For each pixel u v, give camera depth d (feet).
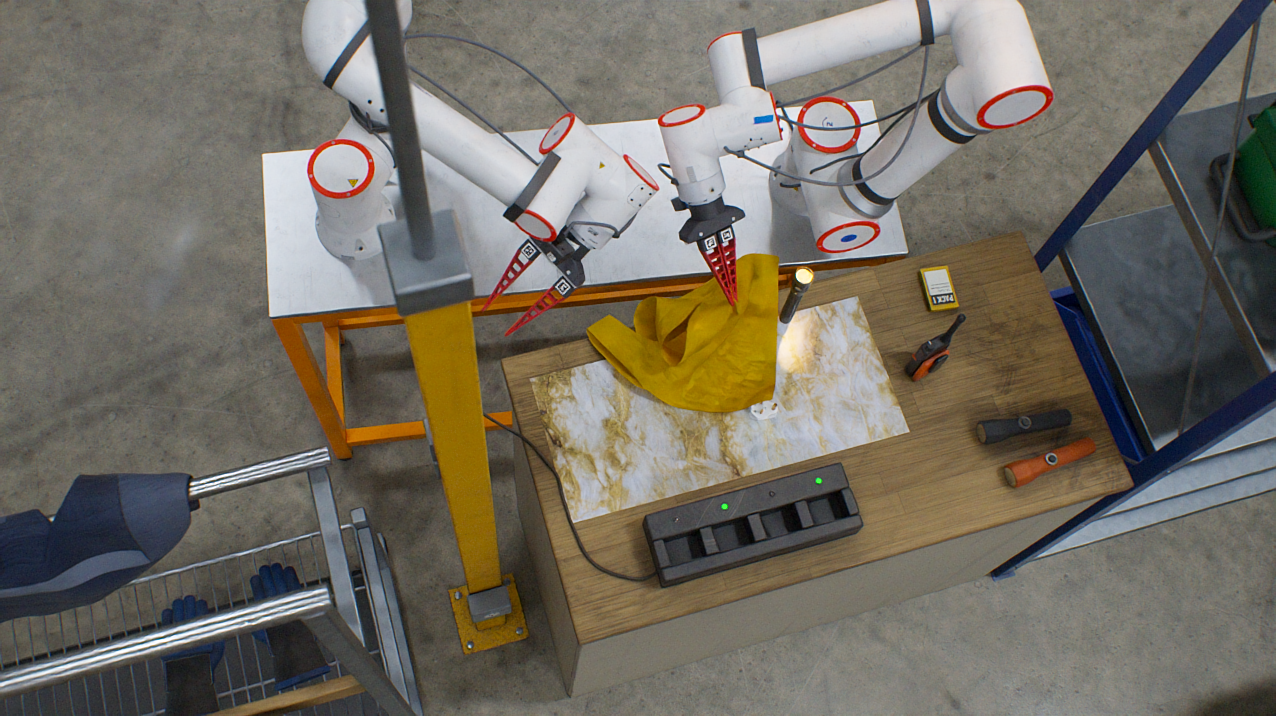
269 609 4.772
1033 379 7.893
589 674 8.775
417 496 10.507
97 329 10.872
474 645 10.077
